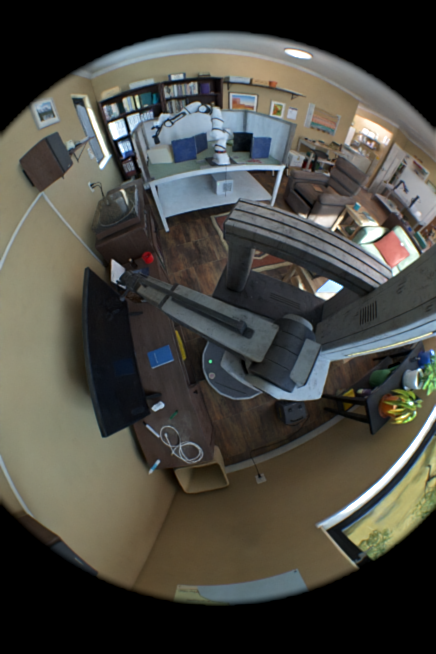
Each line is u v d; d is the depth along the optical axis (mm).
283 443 1258
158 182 1317
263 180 2496
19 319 343
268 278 555
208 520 534
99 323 632
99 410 441
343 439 900
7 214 214
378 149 1782
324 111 1138
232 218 296
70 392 531
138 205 1007
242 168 1397
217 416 1361
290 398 444
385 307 210
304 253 278
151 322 1030
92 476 380
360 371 1442
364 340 256
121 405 585
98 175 1119
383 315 212
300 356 304
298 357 304
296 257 299
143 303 1072
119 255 1144
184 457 772
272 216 299
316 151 1759
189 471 1066
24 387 292
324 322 453
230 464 1204
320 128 1586
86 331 526
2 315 255
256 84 771
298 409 1148
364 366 1456
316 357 292
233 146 1435
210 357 1283
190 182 2093
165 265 1768
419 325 134
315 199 1659
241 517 522
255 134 1499
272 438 1281
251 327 362
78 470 336
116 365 670
